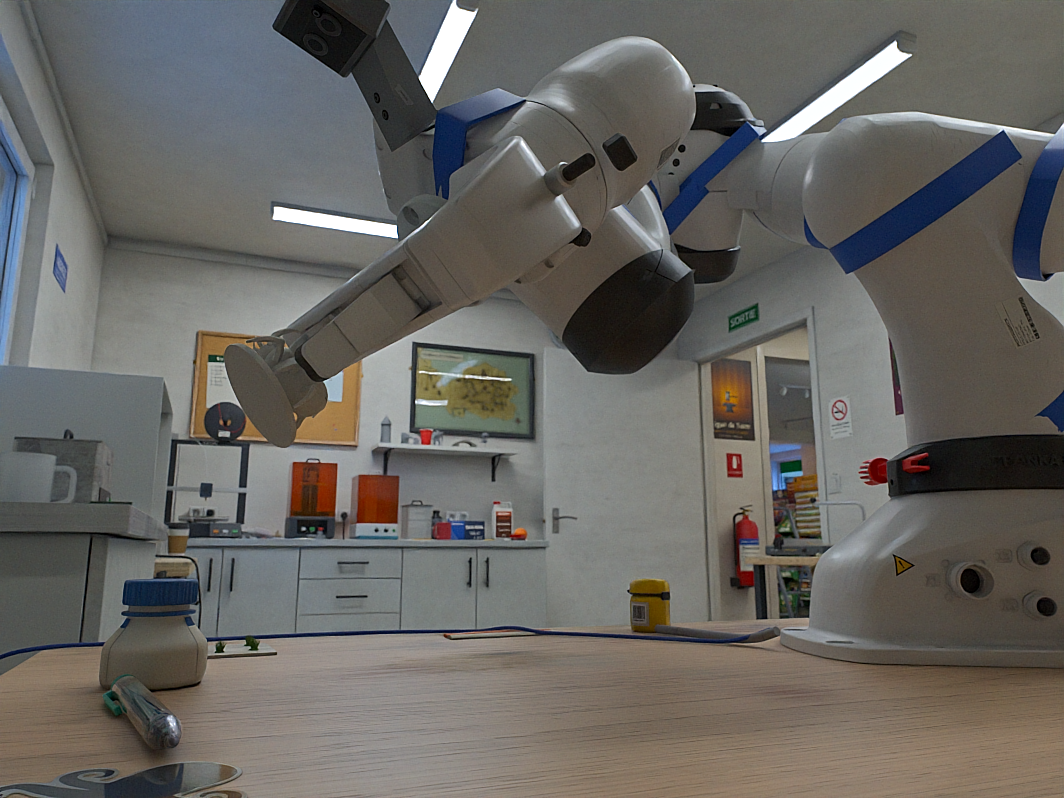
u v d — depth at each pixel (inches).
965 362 20.89
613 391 195.84
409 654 19.89
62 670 17.18
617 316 19.65
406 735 11.18
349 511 173.18
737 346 191.12
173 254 169.62
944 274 21.09
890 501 22.03
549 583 180.91
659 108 17.64
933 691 14.73
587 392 193.27
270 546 146.11
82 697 14.03
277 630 143.26
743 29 100.04
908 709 13.05
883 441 146.59
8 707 13.13
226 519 149.16
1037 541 19.08
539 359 199.38
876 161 20.91
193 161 134.16
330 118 120.76
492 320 196.34
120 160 133.84
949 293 21.10
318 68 108.23
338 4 14.32
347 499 174.95
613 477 191.52
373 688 14.98
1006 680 15.99
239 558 143.00
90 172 138.11
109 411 80.75
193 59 106.28
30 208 113.27
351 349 12.77
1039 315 20.67
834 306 161.08
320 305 15.25
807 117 115.79
